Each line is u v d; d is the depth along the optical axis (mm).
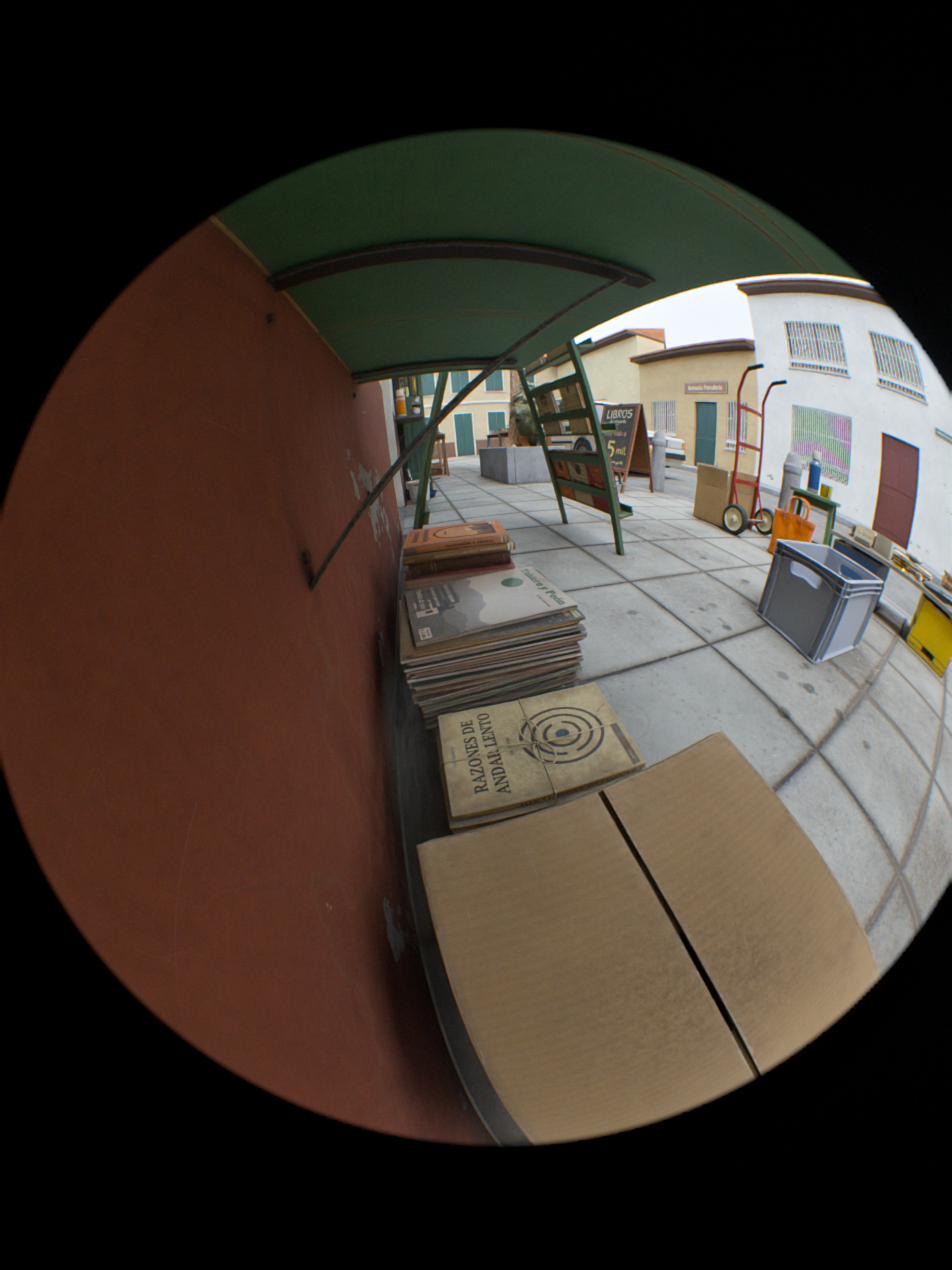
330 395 363
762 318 3007
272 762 156
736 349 4486
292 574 242
